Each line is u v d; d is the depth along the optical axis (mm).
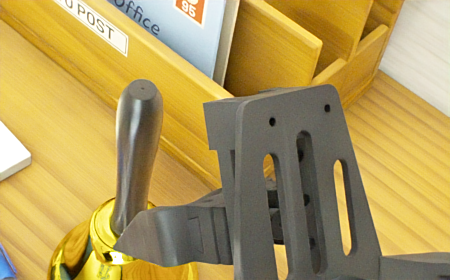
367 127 556
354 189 283
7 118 529
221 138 270
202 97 465
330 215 276
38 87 547
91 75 535
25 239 479
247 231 254
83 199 499
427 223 515
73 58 539
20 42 568
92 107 541
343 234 504
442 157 547
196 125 485
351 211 284
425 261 214
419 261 214
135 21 503
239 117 252
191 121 486
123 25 481
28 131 525
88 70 534
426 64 566
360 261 286
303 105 267
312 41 452
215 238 281
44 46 556
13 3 553
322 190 274
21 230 482
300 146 288
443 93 569
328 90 274
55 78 553
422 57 565
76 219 491
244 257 253
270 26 464
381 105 569
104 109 542
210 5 448
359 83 548
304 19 508
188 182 514
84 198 500
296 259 267
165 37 491
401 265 218
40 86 547
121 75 511
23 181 502
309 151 272
